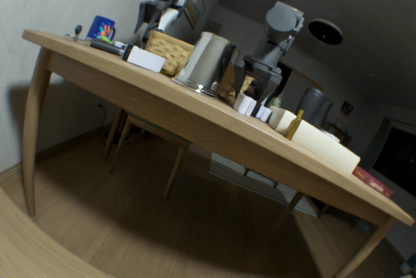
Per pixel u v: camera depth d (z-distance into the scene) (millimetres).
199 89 341
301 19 340
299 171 383
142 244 713
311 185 392
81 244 531
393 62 1778
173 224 934
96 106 1163
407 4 746
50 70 329
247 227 1204
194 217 1071
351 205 409
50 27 456
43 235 189
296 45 3641
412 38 1069
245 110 368
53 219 533
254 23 3552
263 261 932
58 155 871
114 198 876
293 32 359
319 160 307
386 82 2430
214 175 1740
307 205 2073
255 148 371
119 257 587
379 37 1571
